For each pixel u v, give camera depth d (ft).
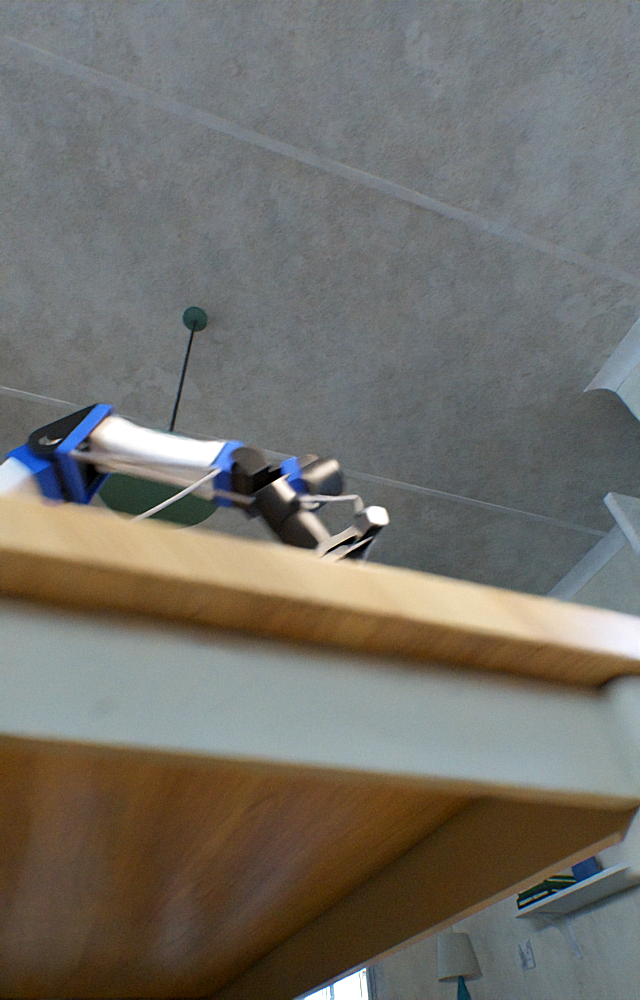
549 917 9.860
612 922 8.879
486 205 6.504
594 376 8.084
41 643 1.052
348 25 5.388
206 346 7.535
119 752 0.991
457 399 8.251
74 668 1.039
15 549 1.026
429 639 1.268
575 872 9.047
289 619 1.197
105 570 1.070
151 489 5.011
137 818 1.916
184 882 2.429
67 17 5.268
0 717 0.942
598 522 10.107
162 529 1.165
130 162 6.074
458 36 5.475
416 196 6.396
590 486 9.513
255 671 1.155
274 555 1.214
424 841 2.156
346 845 2.189
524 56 5.600
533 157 6.196
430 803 1.931
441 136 6.028
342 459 8.913
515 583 11.178
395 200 6.430
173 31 5.366
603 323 7.542
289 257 6.806
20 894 2.451
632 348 7.727
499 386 8.132
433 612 1.248
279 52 5.502
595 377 8.085
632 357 7.754
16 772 1.640
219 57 5.510
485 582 11.120
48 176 6.132
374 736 1.139
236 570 1.152
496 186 6.375
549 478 9.355
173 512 5.208
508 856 1.719
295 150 6.047
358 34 5.435
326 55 5.532
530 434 8.731
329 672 1.210
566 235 6.763
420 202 6.440
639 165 6.291
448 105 5.846
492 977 11.051
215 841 2.100
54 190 6.224
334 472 2.481
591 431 8.740
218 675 1.122
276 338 7.499
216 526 9.791
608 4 5.361
